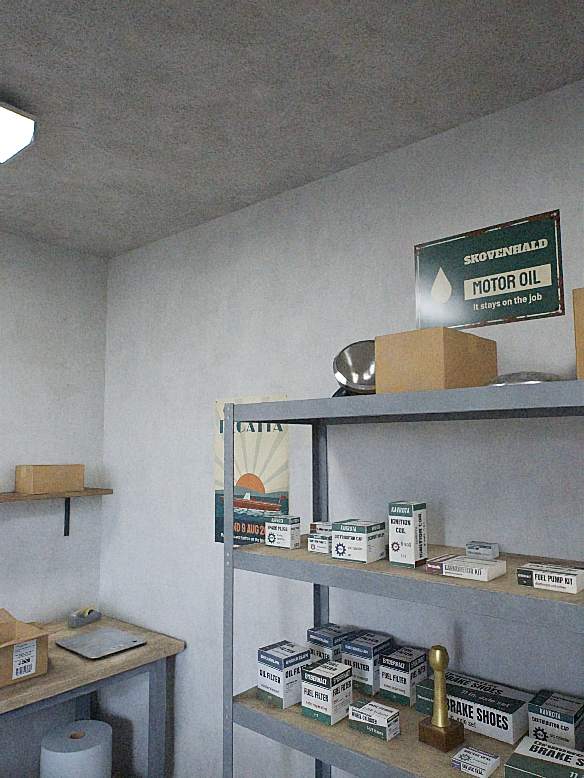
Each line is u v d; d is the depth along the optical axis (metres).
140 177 2.167
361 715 1.484
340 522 1.564
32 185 2.228
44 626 2.675
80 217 2.542
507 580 1.295
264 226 2.363
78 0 1.306
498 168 1.737
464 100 1.695
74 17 1.357
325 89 1.639
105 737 2.464
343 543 1.530
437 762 1.339
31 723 2.646
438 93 1.661
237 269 2.450
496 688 1.574
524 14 1.357
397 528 1.463
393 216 1.965
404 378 1.457
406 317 1.905
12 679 2.029
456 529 1.742
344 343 2.061
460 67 1.547
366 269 2.022
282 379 2.240
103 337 3.064
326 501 2.053
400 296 1.925
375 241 2.006
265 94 1.660
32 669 2.087
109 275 3.097
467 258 1.778
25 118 1.682
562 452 1.564
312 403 1.544
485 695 1.530
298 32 1.411
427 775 1.287
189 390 2.598
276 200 2.329
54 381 2.842
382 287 1.974
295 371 2.200
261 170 2.119
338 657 1.815
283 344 2.250
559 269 1.600
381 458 1.929
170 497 2.631
